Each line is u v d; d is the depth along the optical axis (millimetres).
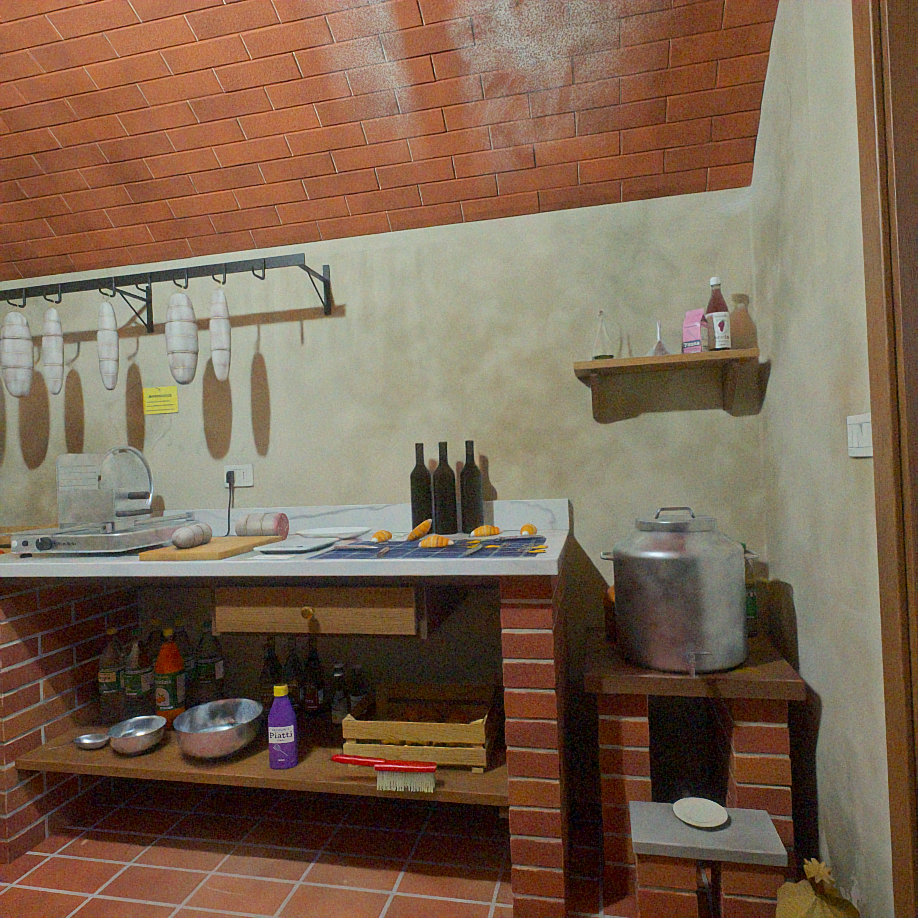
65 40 1785
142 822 2027
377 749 1703
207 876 1743
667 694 1537
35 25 1749
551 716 1488
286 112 1914
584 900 1583
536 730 1497
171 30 1740
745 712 1535
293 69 1806
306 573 1568
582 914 1537
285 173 2064
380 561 1527
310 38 1733
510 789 1511
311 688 2084
